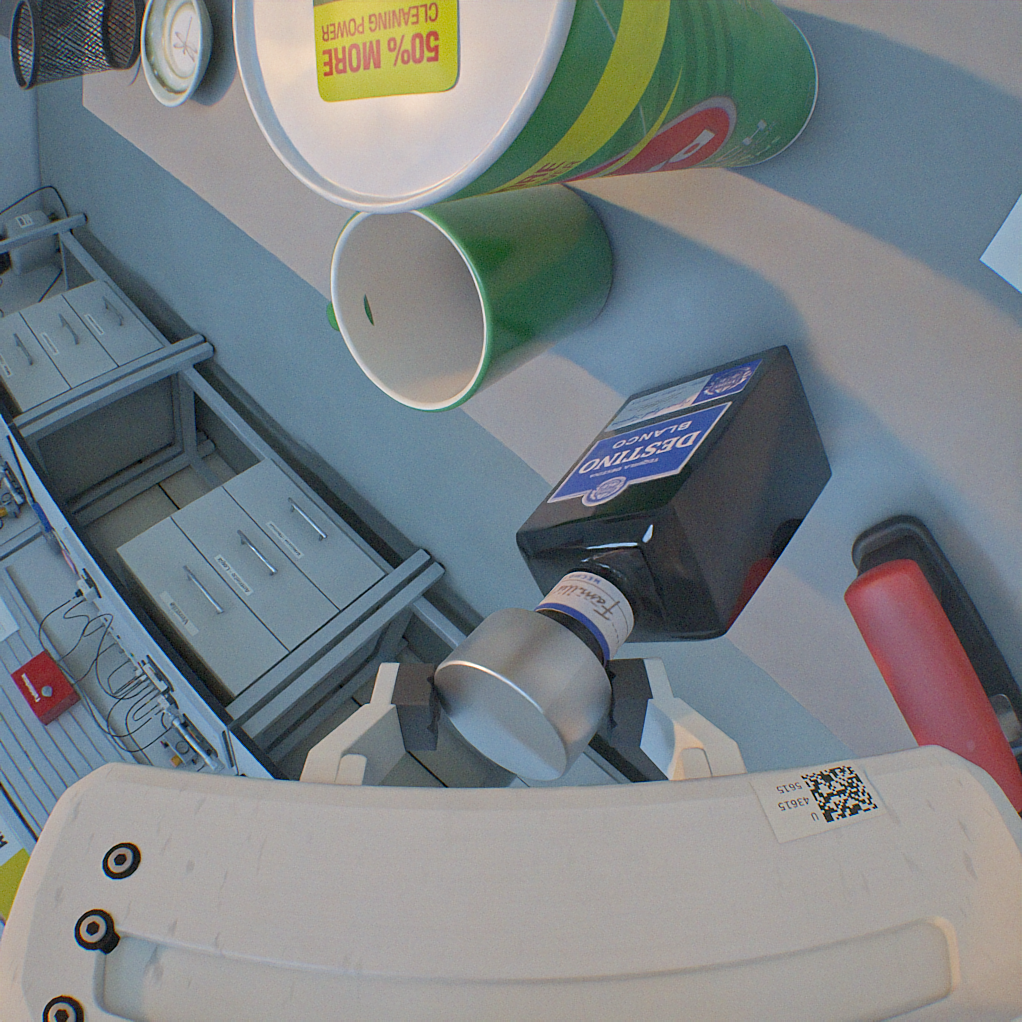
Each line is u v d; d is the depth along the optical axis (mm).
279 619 1488
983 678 221
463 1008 71
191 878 86
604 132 79
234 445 2249
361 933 80
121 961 72
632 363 267
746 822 95
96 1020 60
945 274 169
